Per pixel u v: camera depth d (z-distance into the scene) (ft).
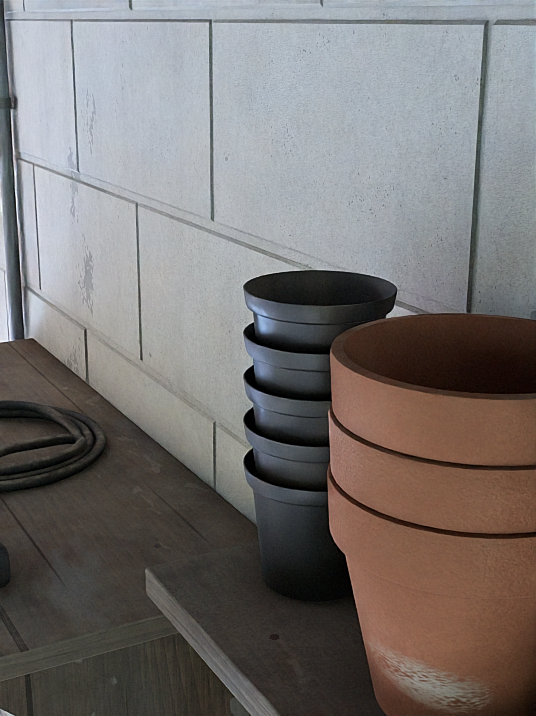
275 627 2.306
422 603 1.797
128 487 3.793
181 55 3.546
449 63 2.349
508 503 1.683
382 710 2.030
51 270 5.149
